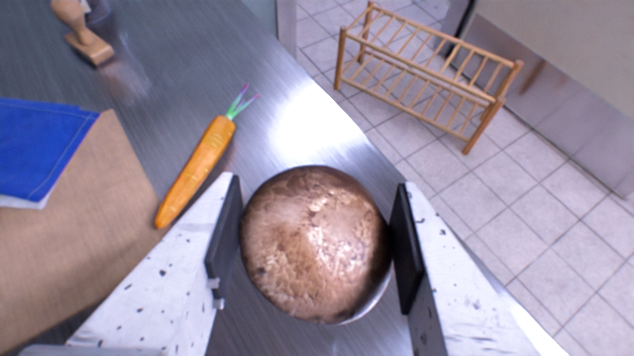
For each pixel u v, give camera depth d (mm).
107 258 328
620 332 1181
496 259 1290
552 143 1592
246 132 419
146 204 359
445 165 1493
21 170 360
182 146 403
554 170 1517
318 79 1712
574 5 1251
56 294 309
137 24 507
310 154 408
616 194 1470
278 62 484
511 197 1431
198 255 82
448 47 1804
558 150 1573
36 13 507
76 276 318
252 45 498
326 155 408
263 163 398
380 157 412
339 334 310
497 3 1470
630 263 1313
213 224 90
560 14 1301
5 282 312
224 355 296
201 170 359
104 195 361
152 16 518
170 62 471
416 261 86
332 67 1761
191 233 87
